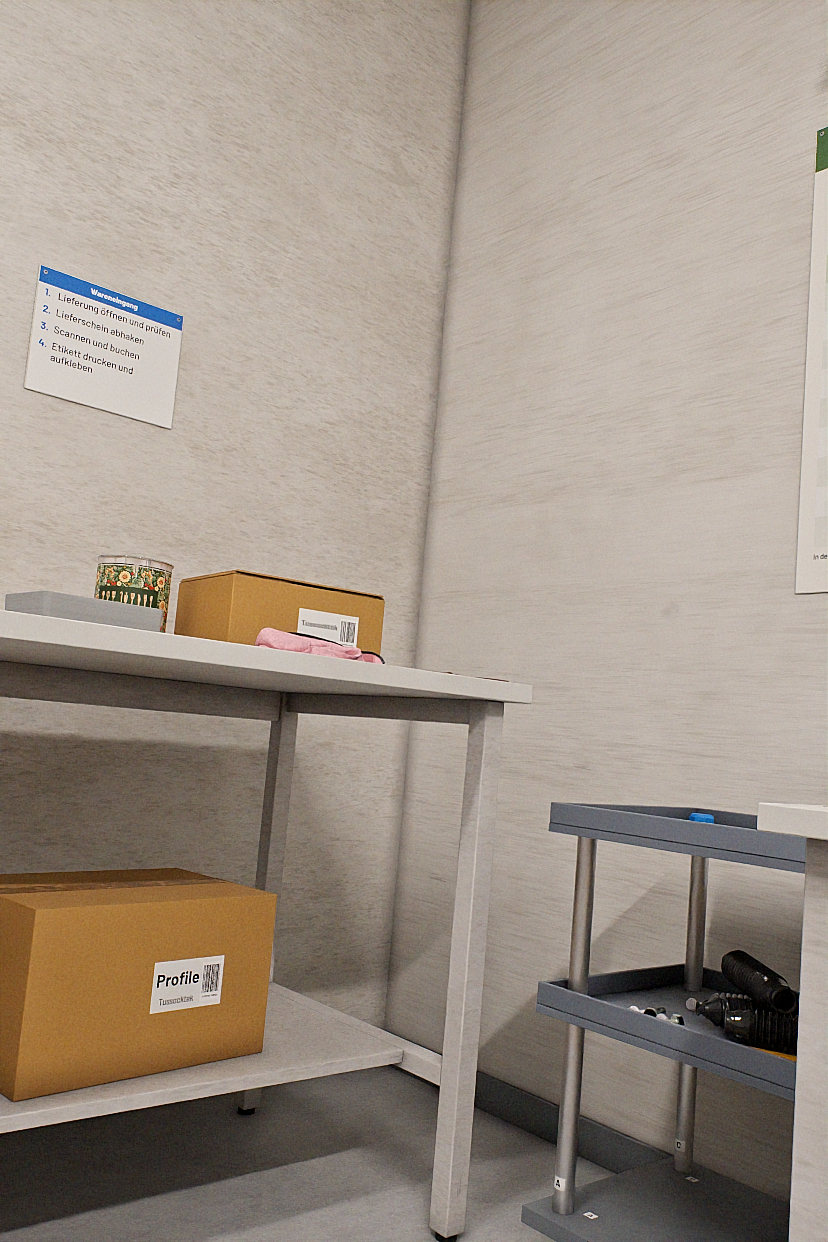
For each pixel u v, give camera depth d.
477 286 2.512
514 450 2.336
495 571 2.331
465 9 2.670
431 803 2.391
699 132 2.053
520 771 2.192
